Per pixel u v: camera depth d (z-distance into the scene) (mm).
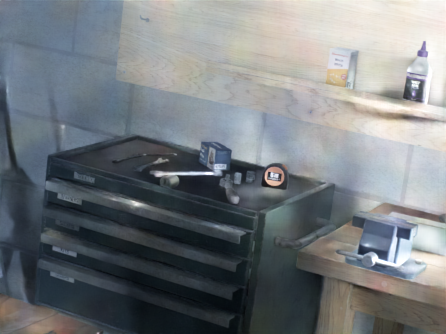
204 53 3625
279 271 3251
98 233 3324
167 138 3753
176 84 3684
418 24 3323
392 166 3445
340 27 3423
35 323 1844
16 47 3945
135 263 3240
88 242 3345
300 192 3376
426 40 3320
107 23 3780
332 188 3457
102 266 3335
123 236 3245
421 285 2798
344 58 3351
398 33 3352
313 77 3484
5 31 3955
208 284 3144
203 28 3613
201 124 3693
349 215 3527
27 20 3910
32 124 3967
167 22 3663
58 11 3853
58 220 3381
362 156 3480
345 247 2993
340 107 3462
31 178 4004
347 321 2976
